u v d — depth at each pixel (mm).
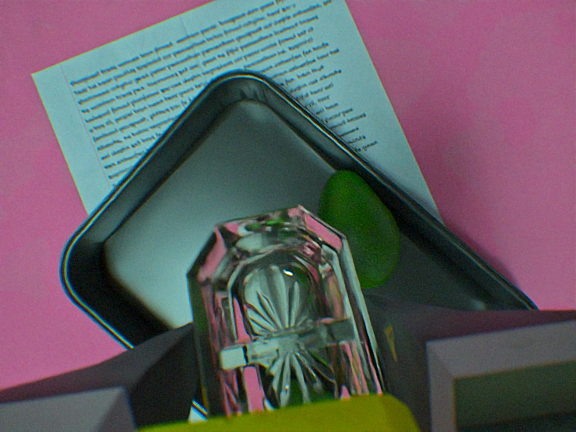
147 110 289
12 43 292
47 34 293
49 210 286
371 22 296
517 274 287
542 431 59
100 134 288
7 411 67
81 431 60
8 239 284
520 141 290
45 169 287
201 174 284
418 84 294
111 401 66
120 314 259
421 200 288
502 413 62
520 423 61
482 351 66
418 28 296
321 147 280
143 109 289
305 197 284
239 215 283
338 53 293
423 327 82
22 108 290
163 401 87
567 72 285
